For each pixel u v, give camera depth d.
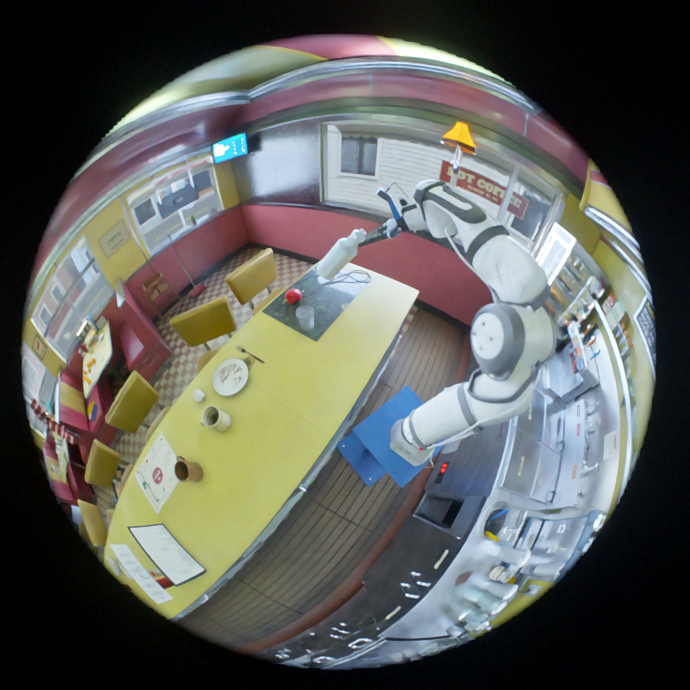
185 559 0.277
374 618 0.311
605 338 0.392
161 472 0.520
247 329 0.945
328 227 2.187
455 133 0.574
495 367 0.230
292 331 0.938
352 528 1.120
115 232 0.942
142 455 0.537
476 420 0.315
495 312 0.218
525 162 0.462
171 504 0.449
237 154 1.484
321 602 0.649
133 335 1.537
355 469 1.388
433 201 0.336
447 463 1.122
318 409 0.738
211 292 2.541
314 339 0.910
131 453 1.185
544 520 0.315
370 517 1.171
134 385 0.725
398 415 0.832
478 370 0.336
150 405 0.858
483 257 0.265
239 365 0.813
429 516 0.922
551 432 0.608
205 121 0.759
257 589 0.670
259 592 0.651
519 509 0.445
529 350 0.198
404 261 2.015
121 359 1.761
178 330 0.982
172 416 0.674
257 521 0.488
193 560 0.304
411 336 2.114
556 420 0.639
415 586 0.394
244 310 2.308
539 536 0.257
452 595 0.243
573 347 0.661
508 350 0.203
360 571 0.876
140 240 1.383
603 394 0.340
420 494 1.255
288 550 0.981
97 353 1.046
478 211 0.247
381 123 0.899
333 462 1.429
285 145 1.397
